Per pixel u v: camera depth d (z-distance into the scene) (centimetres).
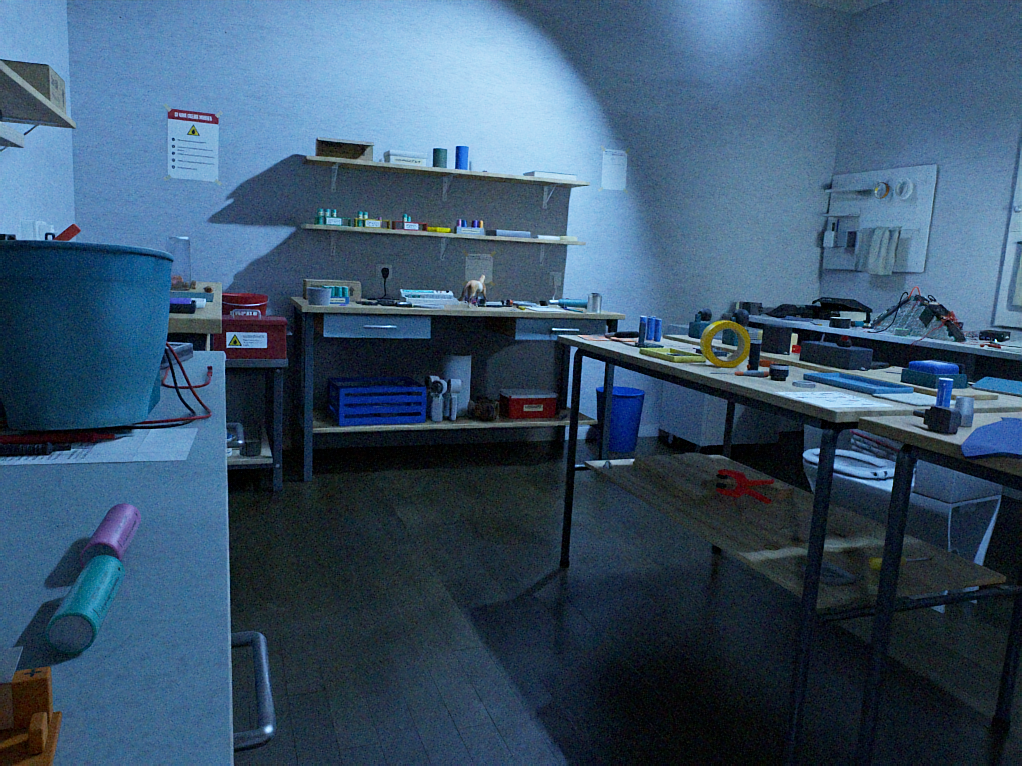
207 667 34.9
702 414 392.6
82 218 331.4
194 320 145.5
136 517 49.2
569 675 185.4
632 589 236.5
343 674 180.7
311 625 203.4
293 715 163.8
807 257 469.2
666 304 440.1
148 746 29.3
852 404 140.1
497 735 160.6
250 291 360.3
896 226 410.7
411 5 363.7
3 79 156.4
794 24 438.2
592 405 434.4
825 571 164.2
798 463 404.8
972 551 240.2
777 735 165.7
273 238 359.9
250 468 308.4
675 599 231.0
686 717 170.6
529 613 216.8
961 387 160.3
